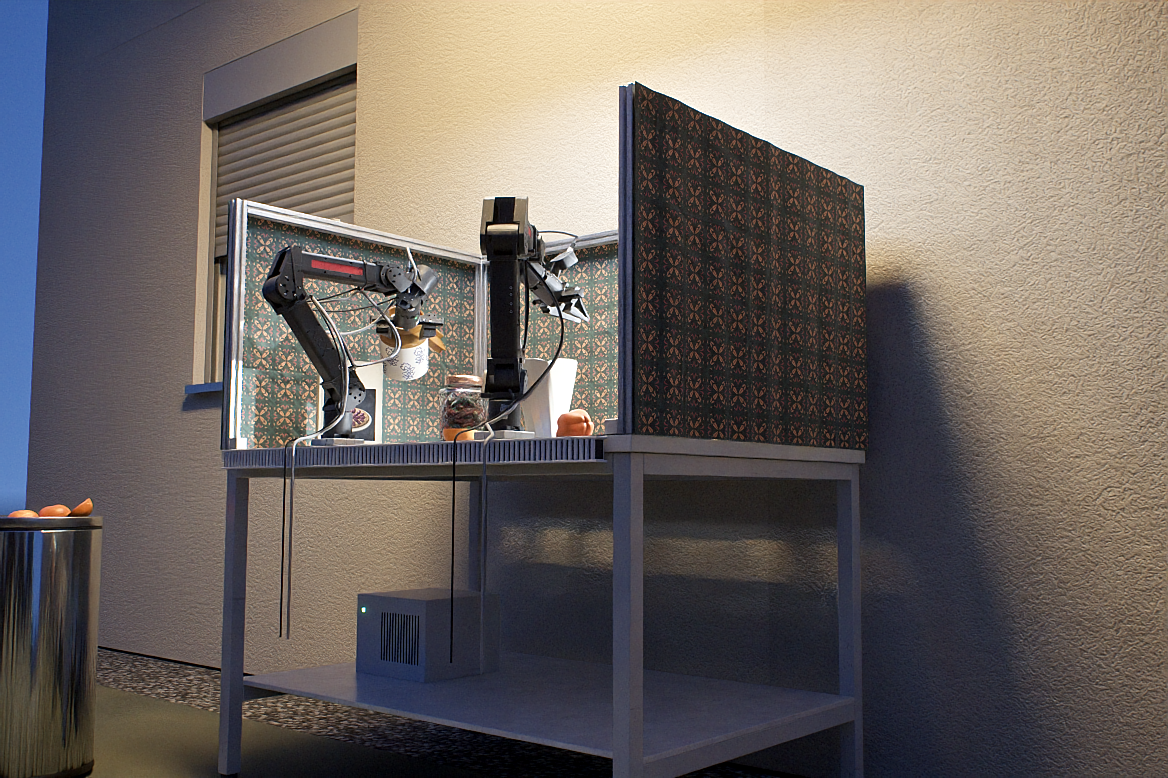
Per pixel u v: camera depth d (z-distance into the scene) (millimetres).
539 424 2450
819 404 2357
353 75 4086
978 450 2460
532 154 3392
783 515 2759
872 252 2654
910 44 2628
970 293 2495
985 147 2496
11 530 2587
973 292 2491
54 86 5516
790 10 2844
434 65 3708
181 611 4466
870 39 2695
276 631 4055
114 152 5077
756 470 2181
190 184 4640
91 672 2707
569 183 3287
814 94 2783
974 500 2458
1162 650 2201
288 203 4288
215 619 4309
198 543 4421
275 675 2686
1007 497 2413
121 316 4935
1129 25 2318
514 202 2167
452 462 2101
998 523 2422
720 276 2087
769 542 2779
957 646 2461
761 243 2204
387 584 3684
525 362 2452
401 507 3665
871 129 2677
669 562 2968
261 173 4429
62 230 5356
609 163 3194
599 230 3201
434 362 3194
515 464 2051
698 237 2045
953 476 2492
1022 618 2376
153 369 4730
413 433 3125
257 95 4370
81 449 5088
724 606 2850
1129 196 2296
